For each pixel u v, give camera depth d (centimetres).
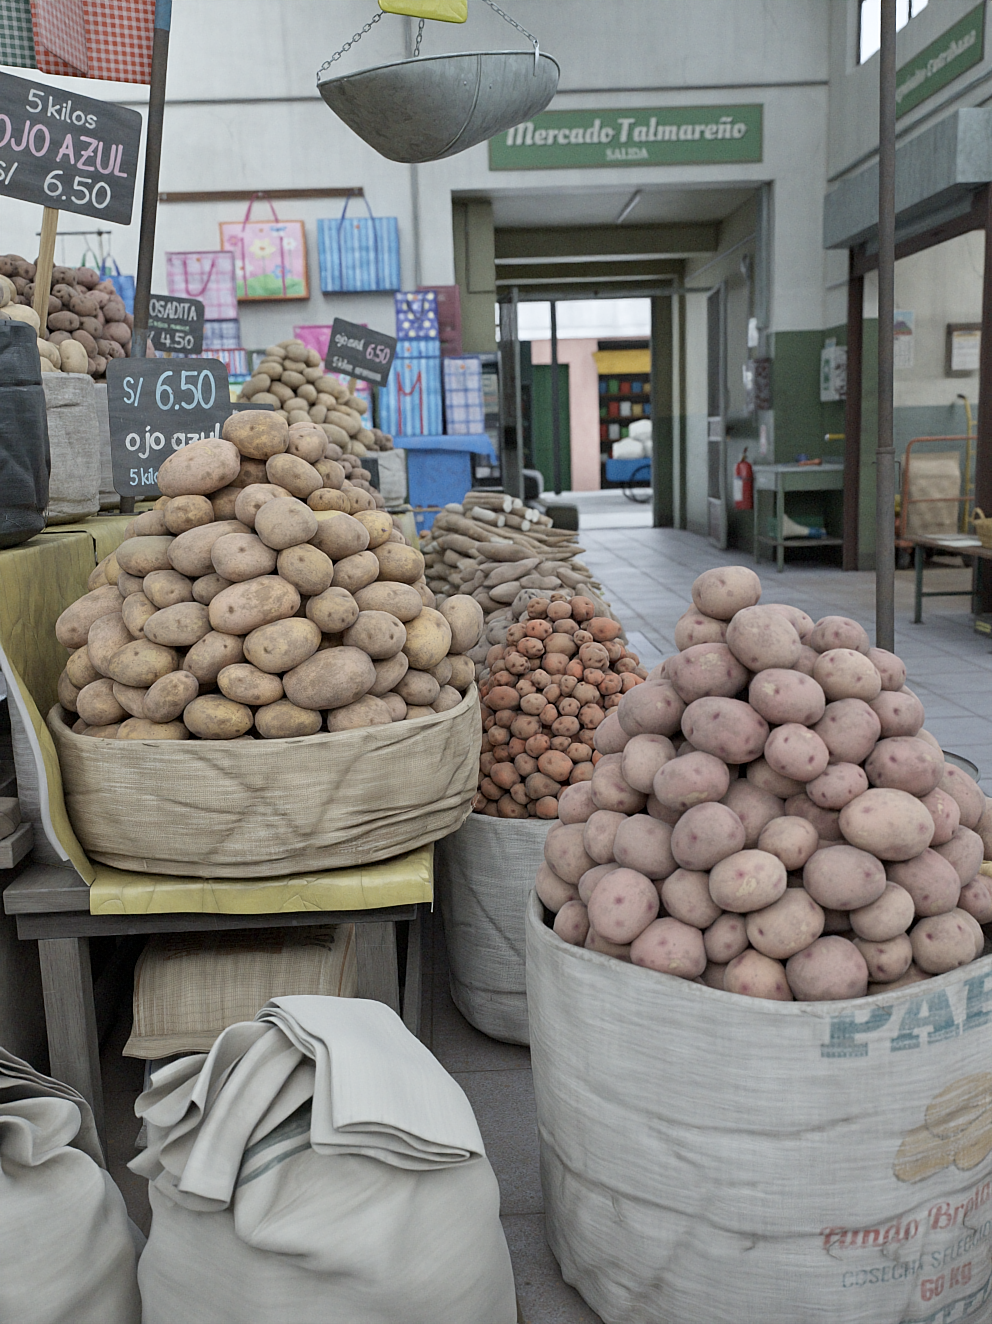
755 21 929.7
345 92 234.4
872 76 848.2
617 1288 143.9
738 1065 129.0
